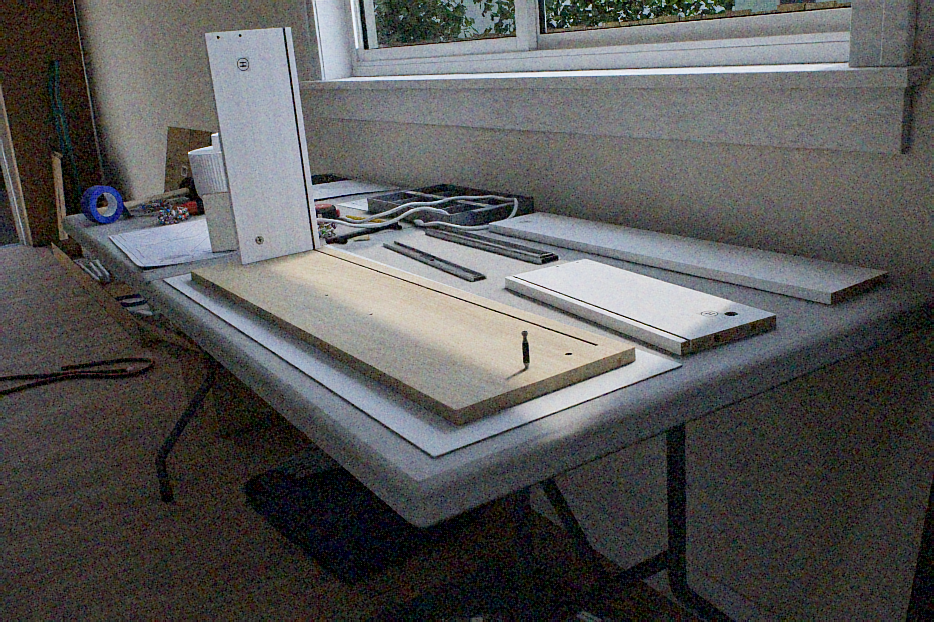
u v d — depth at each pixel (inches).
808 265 45.13
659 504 66.18
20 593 75.27
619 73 58.21
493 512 81.49
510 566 70.66
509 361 35.10
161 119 168.27
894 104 42.64
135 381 123.98
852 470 50.46
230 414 102.54
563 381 33.62
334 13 98.70
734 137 51.39
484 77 70.15
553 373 33.46
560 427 30.50
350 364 37.75
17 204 228.95
